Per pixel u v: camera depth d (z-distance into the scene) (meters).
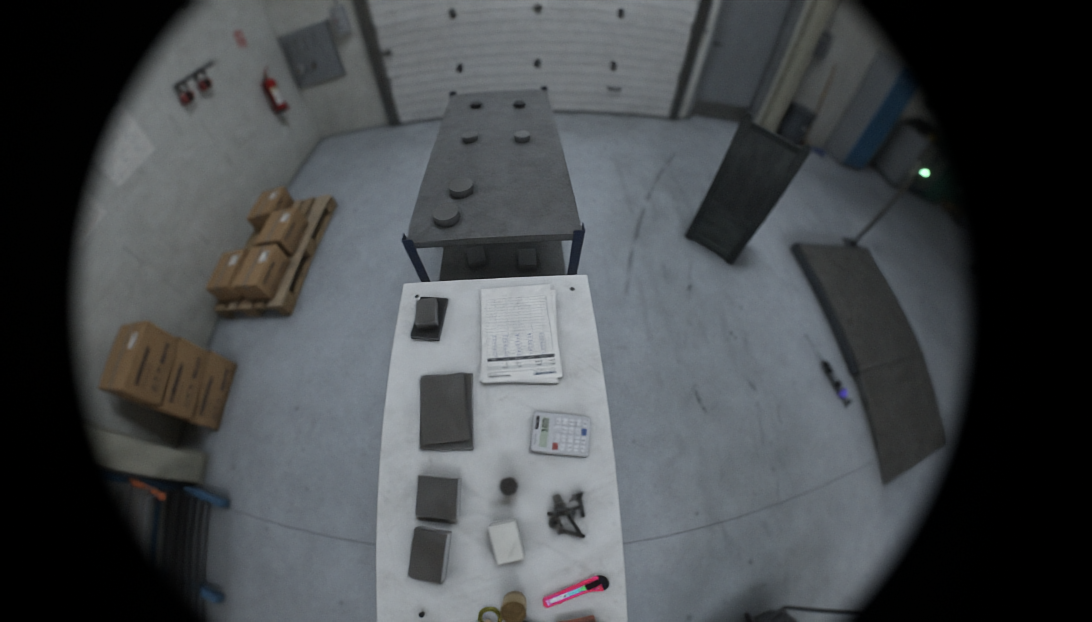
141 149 1.080
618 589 0.532
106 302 0.955
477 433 0.742
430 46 2.527
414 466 0.696
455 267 1.448
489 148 1.267
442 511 0.608
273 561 1.099
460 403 0.756
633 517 1.290
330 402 1.612
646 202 2.428
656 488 1.357
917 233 2.442
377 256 2.178
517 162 1.202
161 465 1.010
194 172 1.587
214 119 1.670
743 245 1.893
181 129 1.374
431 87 2.940
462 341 0.874
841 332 1.664
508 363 0.823
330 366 1.731
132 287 1.149
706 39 2.436
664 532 1.235
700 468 1.388
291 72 2.501
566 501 0.651
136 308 1.180
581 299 0.938
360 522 1.275
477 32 2.449
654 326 1.836
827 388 1.539
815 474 1.272
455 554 0.587
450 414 0.741
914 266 2.114
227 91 1.723
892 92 1.931
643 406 1.587
